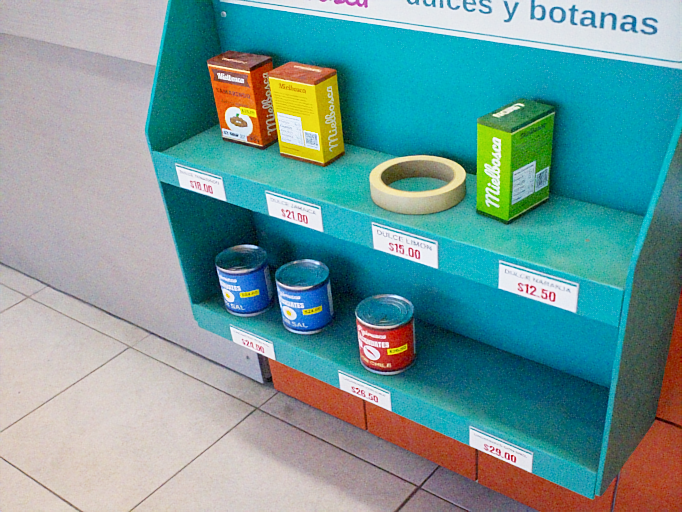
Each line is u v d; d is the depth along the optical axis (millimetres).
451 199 880
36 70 1391
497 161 813
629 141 807
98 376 1587
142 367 1599
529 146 813
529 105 821
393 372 1050
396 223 856
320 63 993
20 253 1849
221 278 1154
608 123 810
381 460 1353
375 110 981
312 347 1110
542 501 1211
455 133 929
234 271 1130
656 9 722
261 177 980
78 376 1591
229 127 1056
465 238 833
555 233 828
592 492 904
